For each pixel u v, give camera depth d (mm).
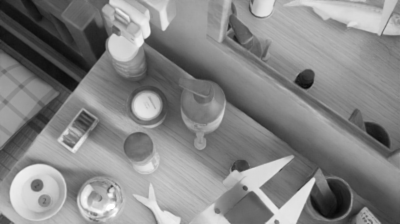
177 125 1202
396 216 1236
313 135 1122
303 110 1034
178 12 1013
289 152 1193
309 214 1148
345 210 1096
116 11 942
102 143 1194
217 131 1200
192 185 1180
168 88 1216
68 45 1555
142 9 963
